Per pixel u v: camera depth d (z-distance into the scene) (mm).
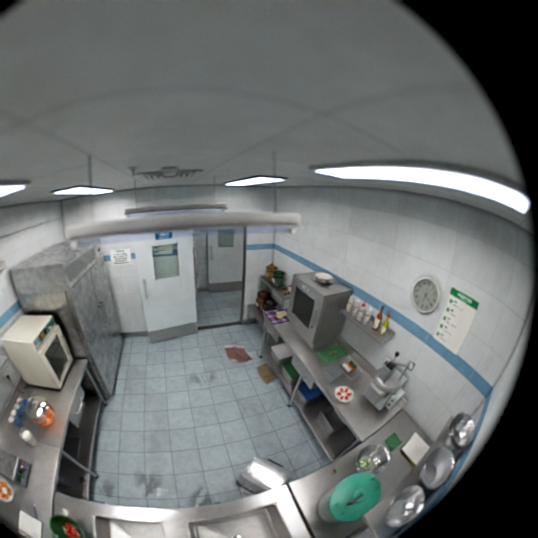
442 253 791
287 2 53
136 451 1564
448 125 103
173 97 284
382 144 363
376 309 1508
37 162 482
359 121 283
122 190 2825
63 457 1110
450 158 203
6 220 1389
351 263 1843
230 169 1340
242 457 1540
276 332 2468
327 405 1850
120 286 3299
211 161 1015
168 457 1543
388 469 502
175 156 843
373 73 116
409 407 881
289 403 2113
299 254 2833
